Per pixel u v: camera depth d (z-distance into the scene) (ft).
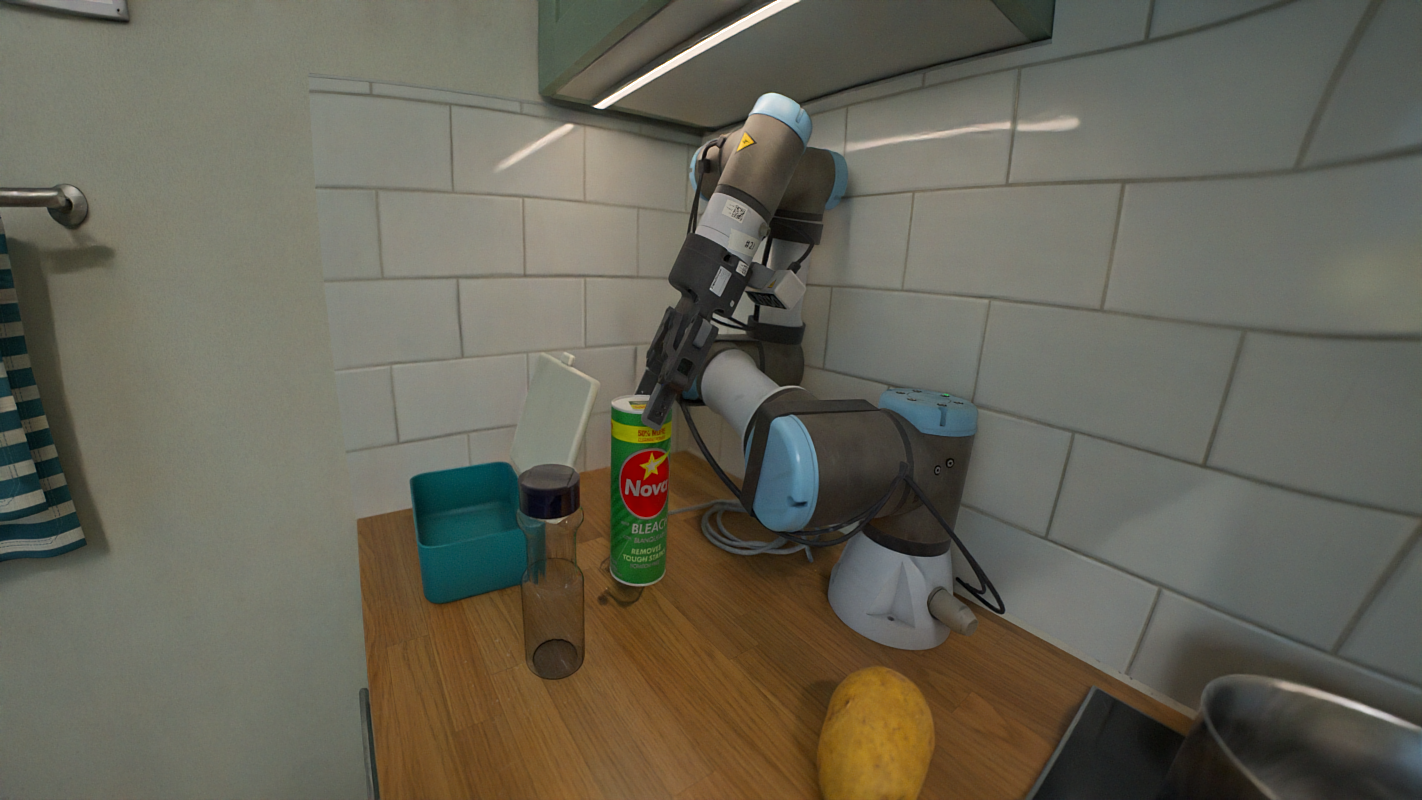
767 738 1.139
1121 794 0.894
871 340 1.888
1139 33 1.017
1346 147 0.791
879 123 1.715
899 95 1.628
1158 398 1.112
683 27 1.416
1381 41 0.758
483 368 2.271
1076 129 1.185
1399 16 0.747
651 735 1.149
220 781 2.045
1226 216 0.940
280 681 2.115
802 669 1.352
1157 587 1.146
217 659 1.940
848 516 1.281
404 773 1.021
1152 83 1.015
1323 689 0.883
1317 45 0.803
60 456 1.476
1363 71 0.772
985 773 1.010
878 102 1.703
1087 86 1.140
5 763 1.540
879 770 0.845
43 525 1.376
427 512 2.126
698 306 1.454
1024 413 1.430
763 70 1.708
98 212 1.389
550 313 2.380
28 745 1.571
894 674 1.002
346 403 1.987
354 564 2.189
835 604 1.583
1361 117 0.777
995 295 1.461
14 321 1.241
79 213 1.346
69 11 1.199
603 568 1.829
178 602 1.809
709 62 1.667
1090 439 1.272
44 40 1.200
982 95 1.388
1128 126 1.077
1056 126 1.227
